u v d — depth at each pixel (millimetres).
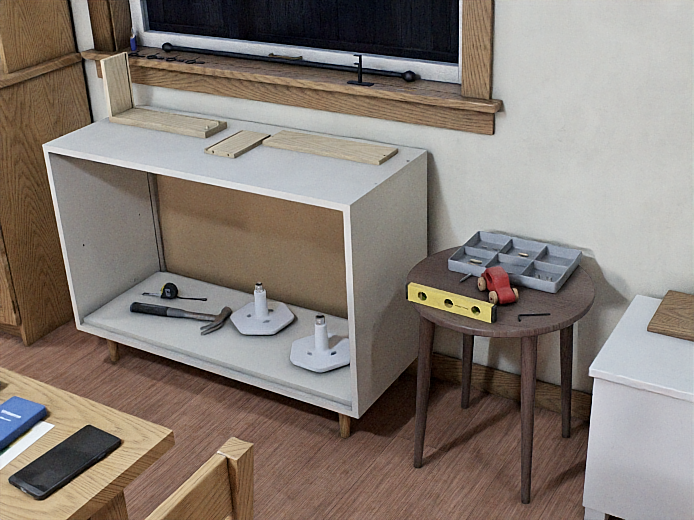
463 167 2527
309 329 2832
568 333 2413
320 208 2822
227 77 2794
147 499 2418
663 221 2302
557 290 2259
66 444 1368
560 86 2299
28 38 2892
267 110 2785
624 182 2313
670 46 2129
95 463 1341
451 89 2483
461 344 2765
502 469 2467
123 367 2976
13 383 1532
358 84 2551
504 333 2119
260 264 3027
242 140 2616
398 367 2644
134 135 2732
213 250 3111
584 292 2257
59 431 1412
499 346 2699
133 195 3039
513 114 2392
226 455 1027
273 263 2997
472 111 2431
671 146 2218
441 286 2313
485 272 2264
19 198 2959
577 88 2279
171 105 2970
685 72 2134
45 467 1323
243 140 2615
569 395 2505
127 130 2775
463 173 2534
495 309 2135
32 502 1272
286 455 2555
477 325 2143
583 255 2449
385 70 2586
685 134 2190
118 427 1415
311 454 2555
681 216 2274
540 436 2583
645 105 2211
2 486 1304
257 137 2633
